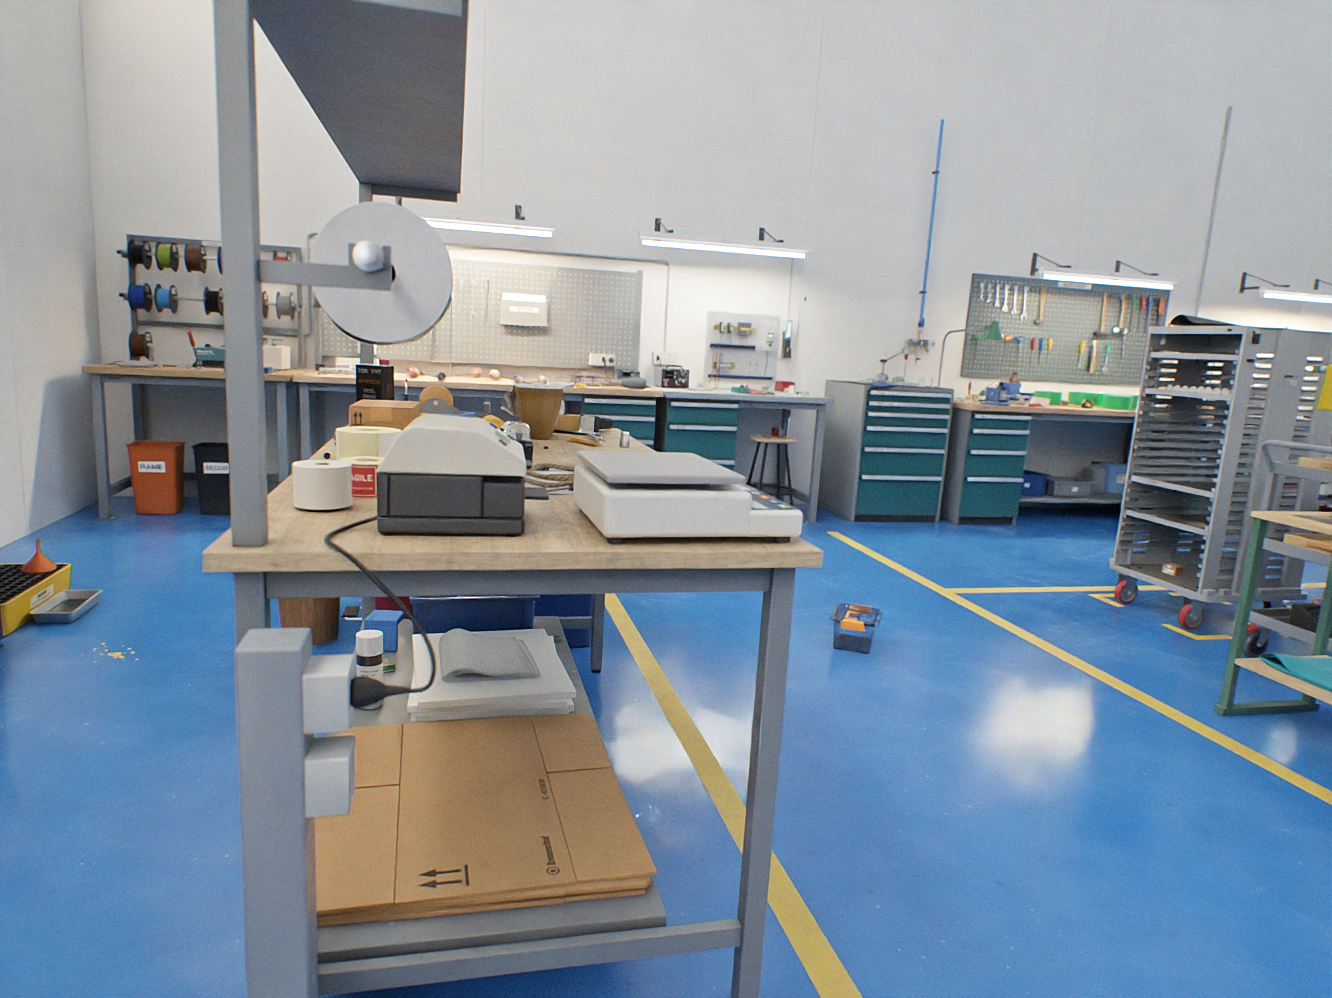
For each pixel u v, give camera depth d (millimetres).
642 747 2606
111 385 5610
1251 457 3954
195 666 3021
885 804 2355
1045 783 2524
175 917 1755
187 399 5730
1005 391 6193
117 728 2539
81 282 5259
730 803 2314
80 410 5267
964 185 6715
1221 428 4529
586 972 1667
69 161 5077
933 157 6614
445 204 5871
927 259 6700
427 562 1222
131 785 2236
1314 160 7412
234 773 2324
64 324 5037
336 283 1169
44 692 2749
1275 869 2149
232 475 1169
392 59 1431
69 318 5101
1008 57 6601
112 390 5617
